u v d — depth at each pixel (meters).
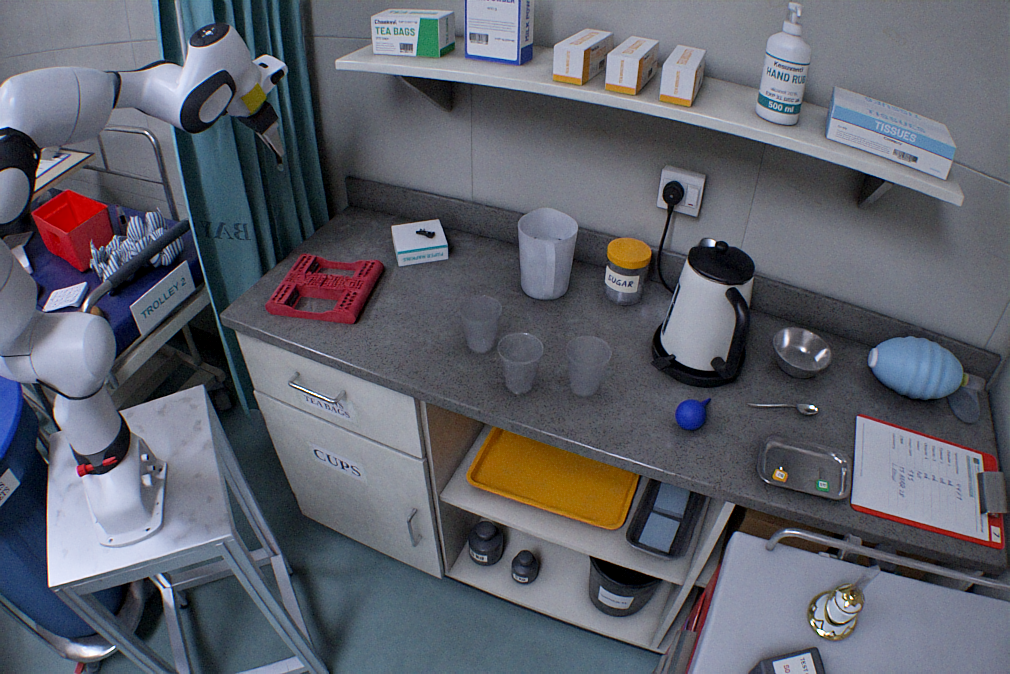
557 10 1.080
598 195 1.304
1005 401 1.047
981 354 1.100
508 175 1.361
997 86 0.799
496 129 1.300
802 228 1.154
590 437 1.036
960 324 1.104
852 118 0.825
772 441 1.019
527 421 1.059
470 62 1.045
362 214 1.548
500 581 1.611
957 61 0.814
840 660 0.651
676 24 1.011
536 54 1.091
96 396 0.842
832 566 0.758
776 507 0.934
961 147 0.902
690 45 1.026
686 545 1.257
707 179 1.180
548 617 1.635
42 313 0.780
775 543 0.769
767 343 1.220
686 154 1.166
